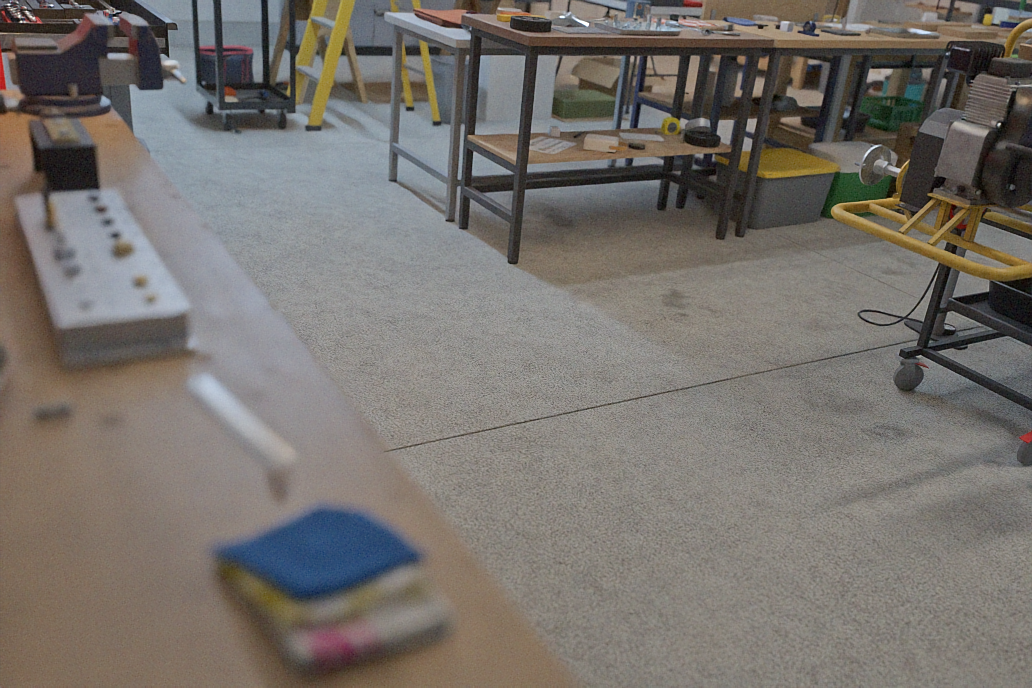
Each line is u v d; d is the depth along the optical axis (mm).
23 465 778
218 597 658
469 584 693
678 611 2088
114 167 1531
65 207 1228
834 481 2631
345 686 596
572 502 2427
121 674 590
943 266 3039
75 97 1782
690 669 1933
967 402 3150
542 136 4207
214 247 1254
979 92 2405
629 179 4638
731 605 2122
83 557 684
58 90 1782
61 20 2880
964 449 2861
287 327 1055
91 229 1165
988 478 2721
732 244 4430
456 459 2560
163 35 2584
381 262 3825
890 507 2539
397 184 4824
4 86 2401
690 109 5072
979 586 2267
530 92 3655
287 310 3328
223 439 839
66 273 1035
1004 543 2437
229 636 626
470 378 2990
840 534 2406
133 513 734
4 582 654
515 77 6293
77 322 934
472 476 2493
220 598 658
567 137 4232
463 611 667
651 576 2188
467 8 7232
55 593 649
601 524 2353
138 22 1808
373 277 3674
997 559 2372
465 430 2701
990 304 3084
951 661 2026
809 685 1924
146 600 650
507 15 3852
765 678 1930
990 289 3072
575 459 2614
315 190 4610
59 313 949
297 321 3254
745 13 4968
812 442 2817
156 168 1546
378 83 7017
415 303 3483
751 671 1944
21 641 607
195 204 4262
